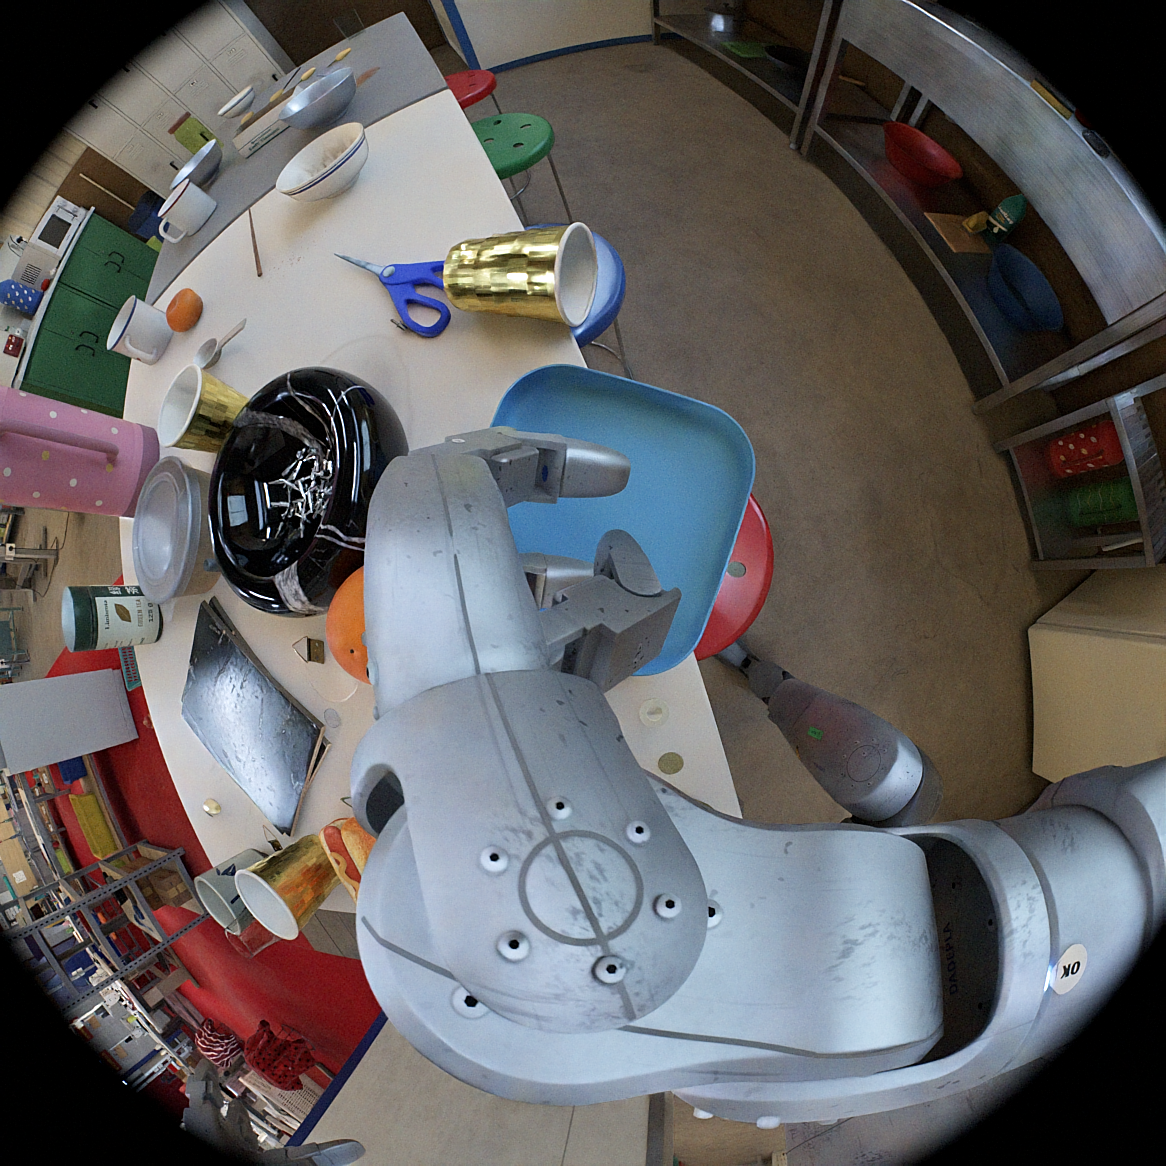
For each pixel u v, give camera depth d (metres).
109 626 0.269
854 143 0.709
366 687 0.302
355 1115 0.385
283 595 0.240
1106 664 0.469
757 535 0.530
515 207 1.071
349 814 0.306
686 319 0.993
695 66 0.974
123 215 1.057
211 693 0.324
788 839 0.052
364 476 0.236
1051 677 0.689
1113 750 0.412
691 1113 0.908
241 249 0.353
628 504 0.273
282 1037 1.311
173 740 0.352
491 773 0.051
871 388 0.918
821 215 0.925
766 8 0.602
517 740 0.056
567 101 1.057
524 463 0.147
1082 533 0.721
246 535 0.269
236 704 0.317
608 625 0.112
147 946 1.671
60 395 0.756
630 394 0.267
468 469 0.110
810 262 0.937
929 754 0.877
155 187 0.959
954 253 0.676
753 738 0.960
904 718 0.896
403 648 0.074
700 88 0.975
